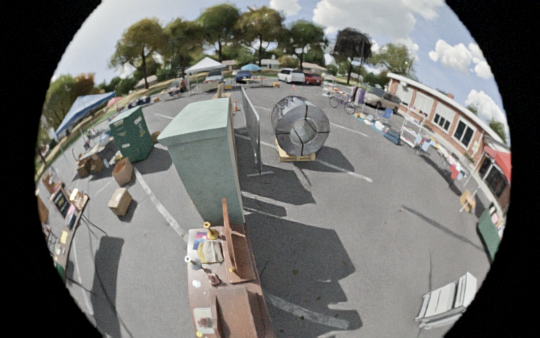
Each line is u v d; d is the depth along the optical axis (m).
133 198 1.966
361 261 1.427
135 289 0.816
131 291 0.761
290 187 2.484
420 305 0.593
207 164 0.759
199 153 0.703
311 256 1.556
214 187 0.877
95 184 1.983
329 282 1.271
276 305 1.086
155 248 1.387
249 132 3.529
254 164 2.943
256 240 1.722
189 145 0.658
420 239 1.457
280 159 3.006
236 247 0.844
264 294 1.186
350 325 0.785
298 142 2.830
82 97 1.819
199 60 39.217
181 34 13.919
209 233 0.922
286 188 2.463
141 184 2.277
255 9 15.134
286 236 1.782
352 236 1.738
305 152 2.941
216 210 1.024
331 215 2.039
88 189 1.775
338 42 21.832
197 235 0.905
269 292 1.207
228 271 0.710
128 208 1.768
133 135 2.426
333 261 1.481
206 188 0.865
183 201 2.103
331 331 0.775
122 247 1.193
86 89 7.041
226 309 0.291
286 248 1.648
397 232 1.674
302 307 1.058
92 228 1.124
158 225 1.678
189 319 0.797
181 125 0.666
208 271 0.715
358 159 3.266
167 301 0.886
